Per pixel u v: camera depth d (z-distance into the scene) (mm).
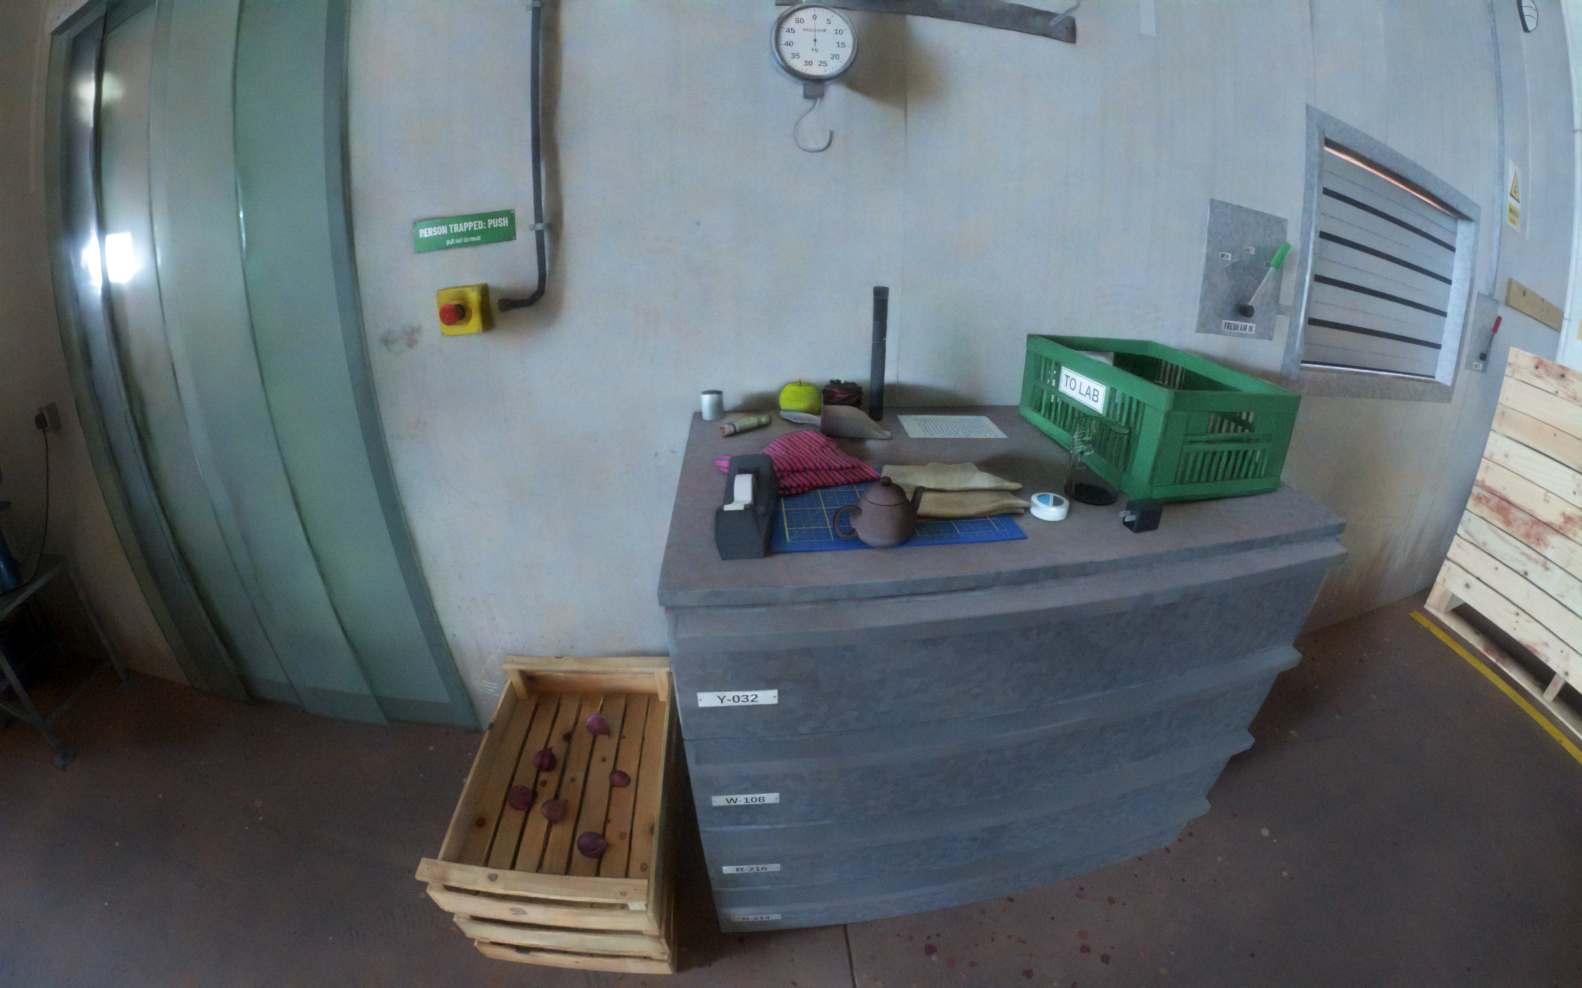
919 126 942
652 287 1017
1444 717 1060
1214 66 898
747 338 1069
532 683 1255
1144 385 680
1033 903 949
